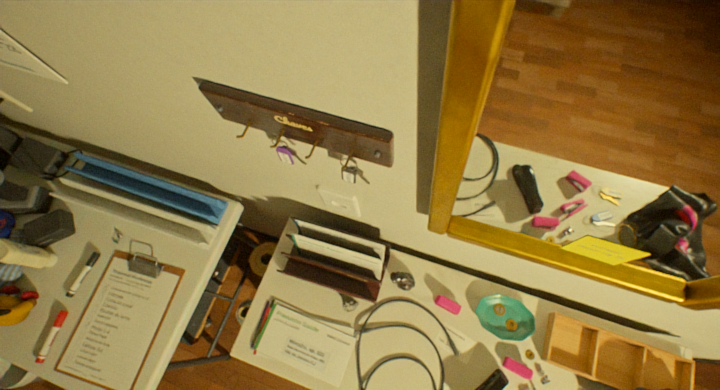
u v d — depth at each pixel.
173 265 0.991
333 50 0.316
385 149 0.422
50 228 1.000
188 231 1.009
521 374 0.765
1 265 0.969
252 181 0.855
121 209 1.046
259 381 1.548
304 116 0.422
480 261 0.813
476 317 0.839
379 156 0.446
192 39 0.378
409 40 0.275
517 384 0.786
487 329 0.810
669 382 0.765
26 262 0.929
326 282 0.882
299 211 0.985
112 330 0.935
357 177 0.588
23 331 0.953
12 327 0.958
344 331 0.838
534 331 0.799
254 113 0.455
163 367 0.917
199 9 0.328
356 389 0.802
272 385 1.539
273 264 0.914
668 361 0.779
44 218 1.011
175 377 1.574
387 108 0.371
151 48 0.426
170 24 0.366
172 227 1.016
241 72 0.406
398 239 0.889
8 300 0.917
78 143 1.192
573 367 0.786
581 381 0.780
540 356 0.802
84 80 0.608
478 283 0.866
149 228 0.966
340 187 0.666
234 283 1.705
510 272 0.811
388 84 0.334
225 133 0.610
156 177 1.093
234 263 1.624
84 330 0.940
